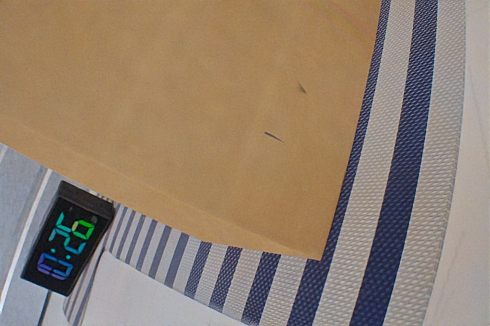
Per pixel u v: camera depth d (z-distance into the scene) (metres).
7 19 0.107
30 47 0.110
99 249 0.421
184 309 0.225
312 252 0.152
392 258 0.127
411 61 0.159
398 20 0.178
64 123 0.114
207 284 0.215
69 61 0.116
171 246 0.273
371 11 0.189
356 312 0.128
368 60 0.182
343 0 0.180
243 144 0.143
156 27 0.132
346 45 0.176
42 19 0.113
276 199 0.147
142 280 0.293
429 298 0.110
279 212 0.147
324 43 0.169
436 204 0.121
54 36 0.114
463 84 0.133
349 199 0.157
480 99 0.125
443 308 0.104
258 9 0.154
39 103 0.111
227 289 0.198
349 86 0.173
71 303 0.426
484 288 0.096
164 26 0.133
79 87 0.117
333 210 0.159
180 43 0.135
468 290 0.100
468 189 0.116
